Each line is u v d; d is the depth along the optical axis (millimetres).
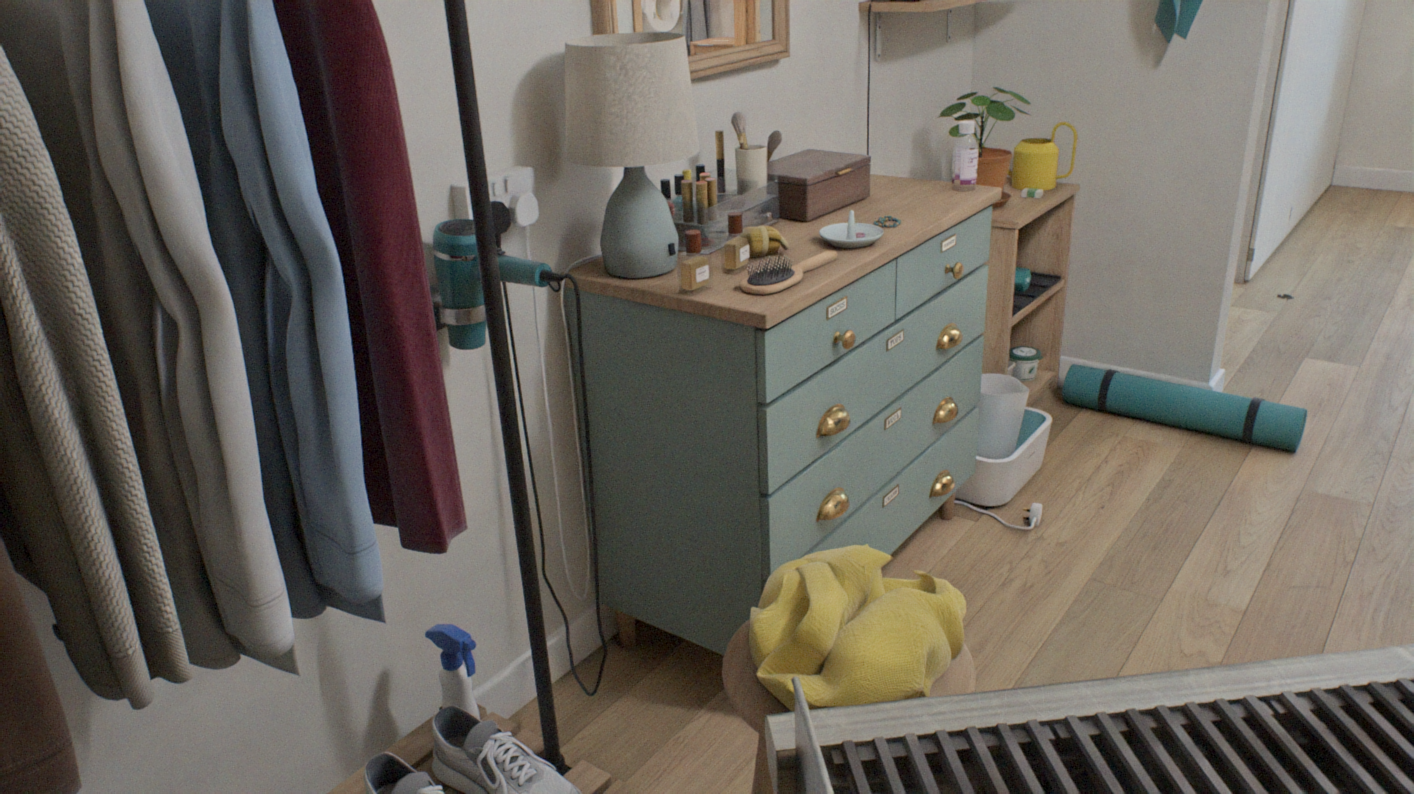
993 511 2626
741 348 1702
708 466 1838
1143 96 2854
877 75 2669
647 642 2214
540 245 1851
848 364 1912
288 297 969
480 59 1662
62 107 851
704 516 1887
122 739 1420
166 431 931
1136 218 2976
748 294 1719
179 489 958
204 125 940
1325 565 2355
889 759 649
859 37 2562
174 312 824
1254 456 2820
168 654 878
